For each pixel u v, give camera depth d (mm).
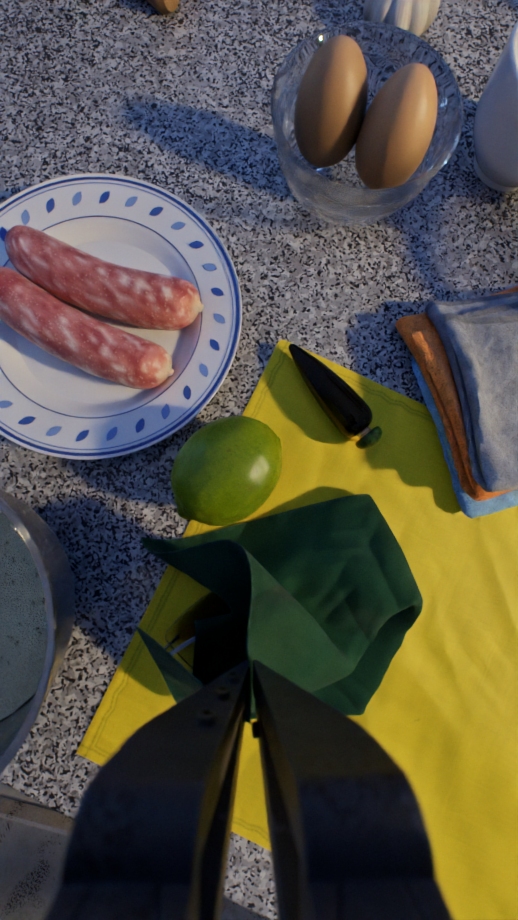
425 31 249
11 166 231
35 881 284
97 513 210
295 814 53
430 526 213
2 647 171
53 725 197
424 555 211
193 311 194
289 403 218
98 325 184
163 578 206
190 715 76
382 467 215
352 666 188
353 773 55
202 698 86
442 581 209
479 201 236
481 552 212
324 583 188
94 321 186
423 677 204
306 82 175
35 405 199
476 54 248
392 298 228
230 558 173
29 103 236
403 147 178
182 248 210
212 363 201
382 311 227
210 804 57
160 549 199
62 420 198
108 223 213
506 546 212
